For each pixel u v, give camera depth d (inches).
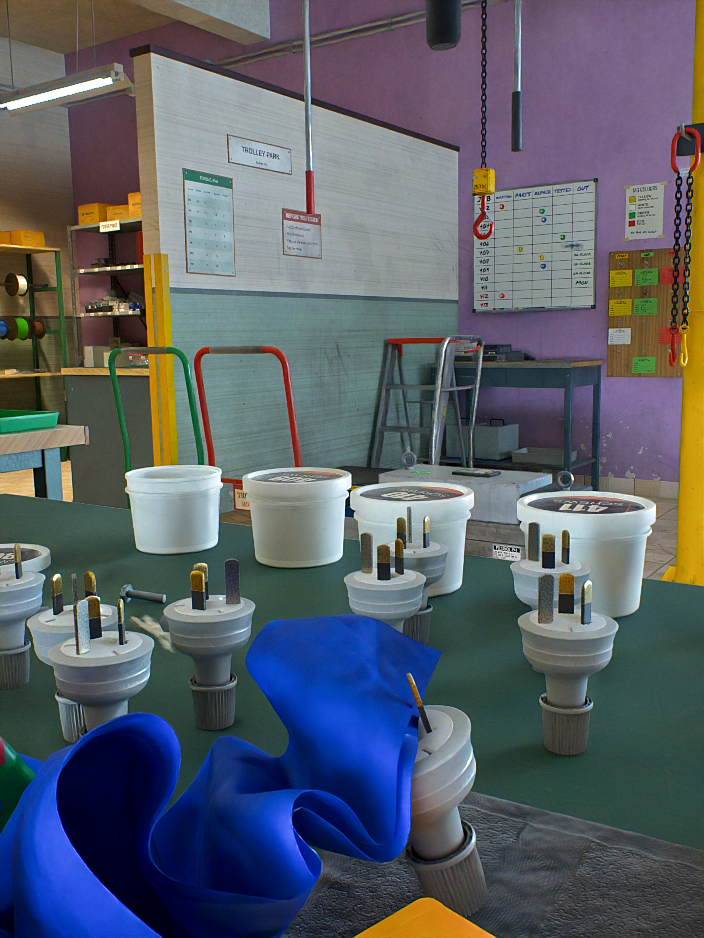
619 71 201.04
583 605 14.14
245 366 166.09
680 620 21.12
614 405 212.04
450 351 194.46
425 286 217.10
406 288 210.08
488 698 16.84
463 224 227.40
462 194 226.43
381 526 23.11
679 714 15.96
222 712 15.67
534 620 14.45
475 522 120.58
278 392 174.44
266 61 254.52
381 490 24.92
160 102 144.83
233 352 122.02
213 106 154.61
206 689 15.47
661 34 195.06
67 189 305.11
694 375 105.16
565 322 215.97
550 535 17.50
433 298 220.64
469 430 172.42
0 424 67.29
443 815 9.94
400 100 232.57
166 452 152.61
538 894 10.80
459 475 125.42
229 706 15.78
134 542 30.40
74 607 13.16
